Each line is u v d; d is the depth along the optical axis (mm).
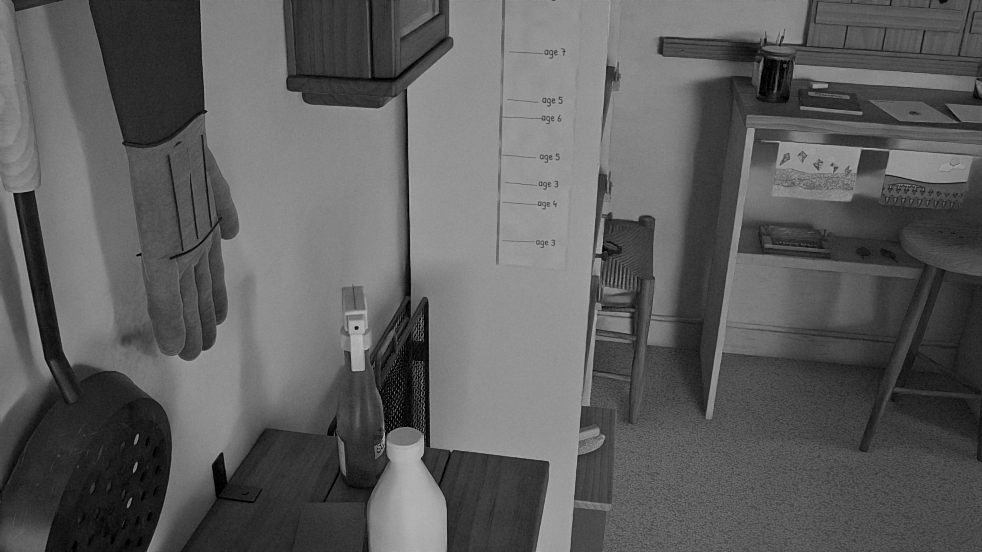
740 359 2844
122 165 726
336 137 1251
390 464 739
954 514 2161
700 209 2711
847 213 2637
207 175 753
